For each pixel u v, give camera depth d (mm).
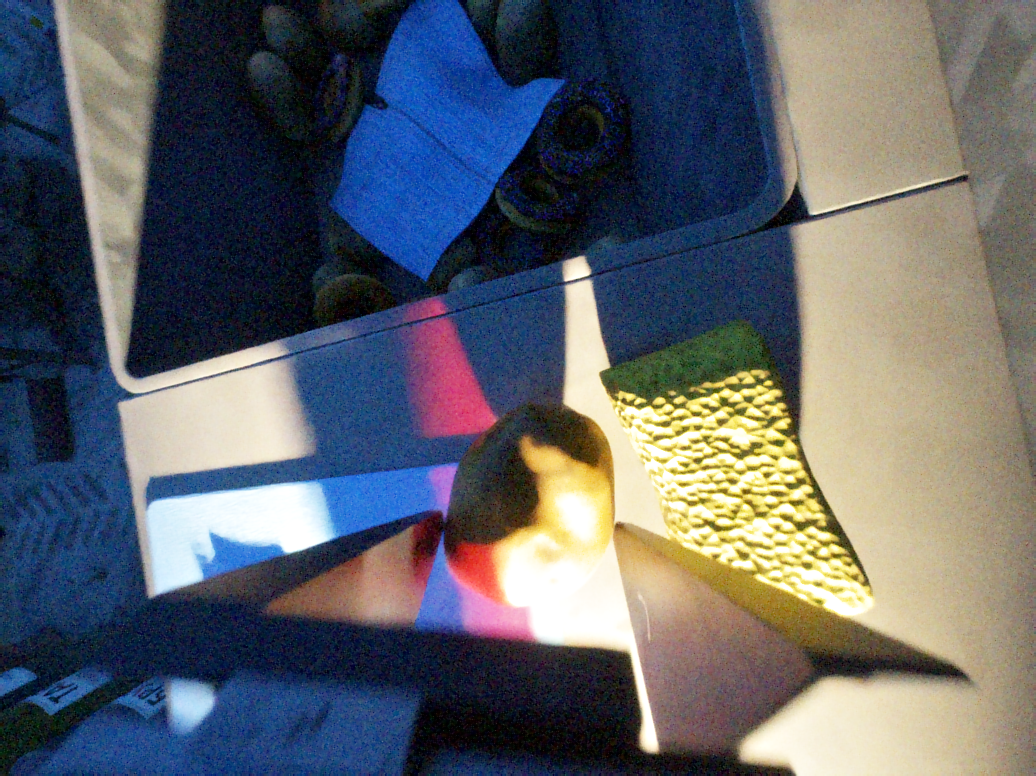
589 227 413
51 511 1567
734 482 117
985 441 140
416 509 195
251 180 397
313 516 211
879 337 147
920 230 143
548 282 179
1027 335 130
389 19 468
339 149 489
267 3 466
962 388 141
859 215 148
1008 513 139
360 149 439
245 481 227
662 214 309
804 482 112
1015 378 136
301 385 216
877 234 147
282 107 409
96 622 1512
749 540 116
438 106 380
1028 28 115
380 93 425
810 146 152
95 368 1484
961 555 142
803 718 156
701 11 186
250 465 226
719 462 118
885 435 147
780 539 114
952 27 134
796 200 159
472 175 390
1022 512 138
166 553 240
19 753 932
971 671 142
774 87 154
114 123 276
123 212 270
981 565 141
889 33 145
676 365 125
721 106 185
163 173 305
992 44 124
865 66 147
